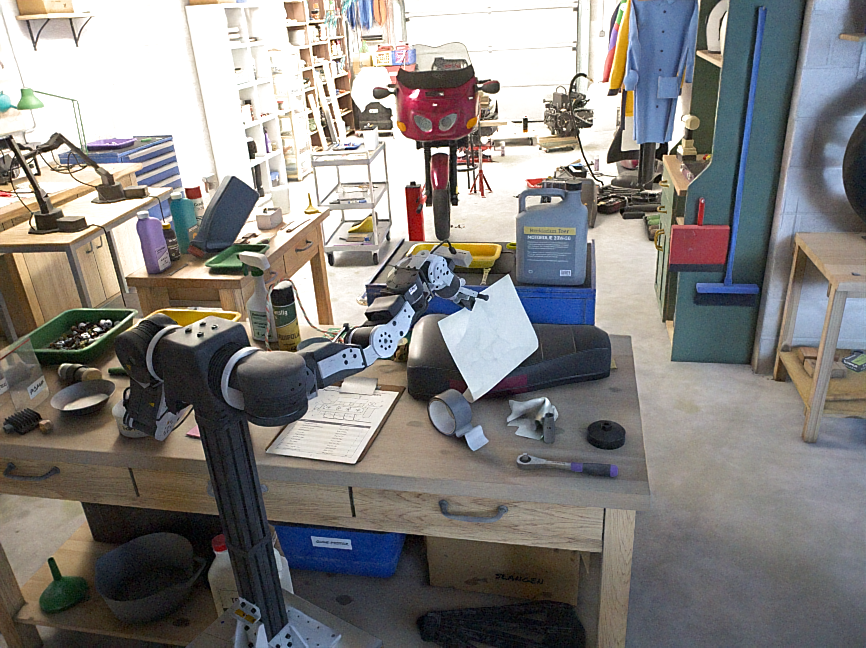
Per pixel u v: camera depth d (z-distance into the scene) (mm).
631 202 6037
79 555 2195
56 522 2623
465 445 1483
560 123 8218
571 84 6265
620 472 1368
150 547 2102
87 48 4902
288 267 3052
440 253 1425
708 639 1981
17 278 3596
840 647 1931
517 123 10635
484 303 1548
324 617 1542
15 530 2595
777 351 3214
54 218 3229
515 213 6101
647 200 6027
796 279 3030
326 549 2007
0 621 1991
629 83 5027
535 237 1943
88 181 4010
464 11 10127
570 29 9950
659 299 3897
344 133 9758
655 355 3554
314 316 4275
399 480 1406
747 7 2770
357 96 10029
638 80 5080
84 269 4048
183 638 1874
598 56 10075
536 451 1448
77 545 2238
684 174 3361
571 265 1950
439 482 1387
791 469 2654
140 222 2543
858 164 2524
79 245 3126
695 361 3459
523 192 1941
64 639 2116
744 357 3399
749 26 2796
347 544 1980
